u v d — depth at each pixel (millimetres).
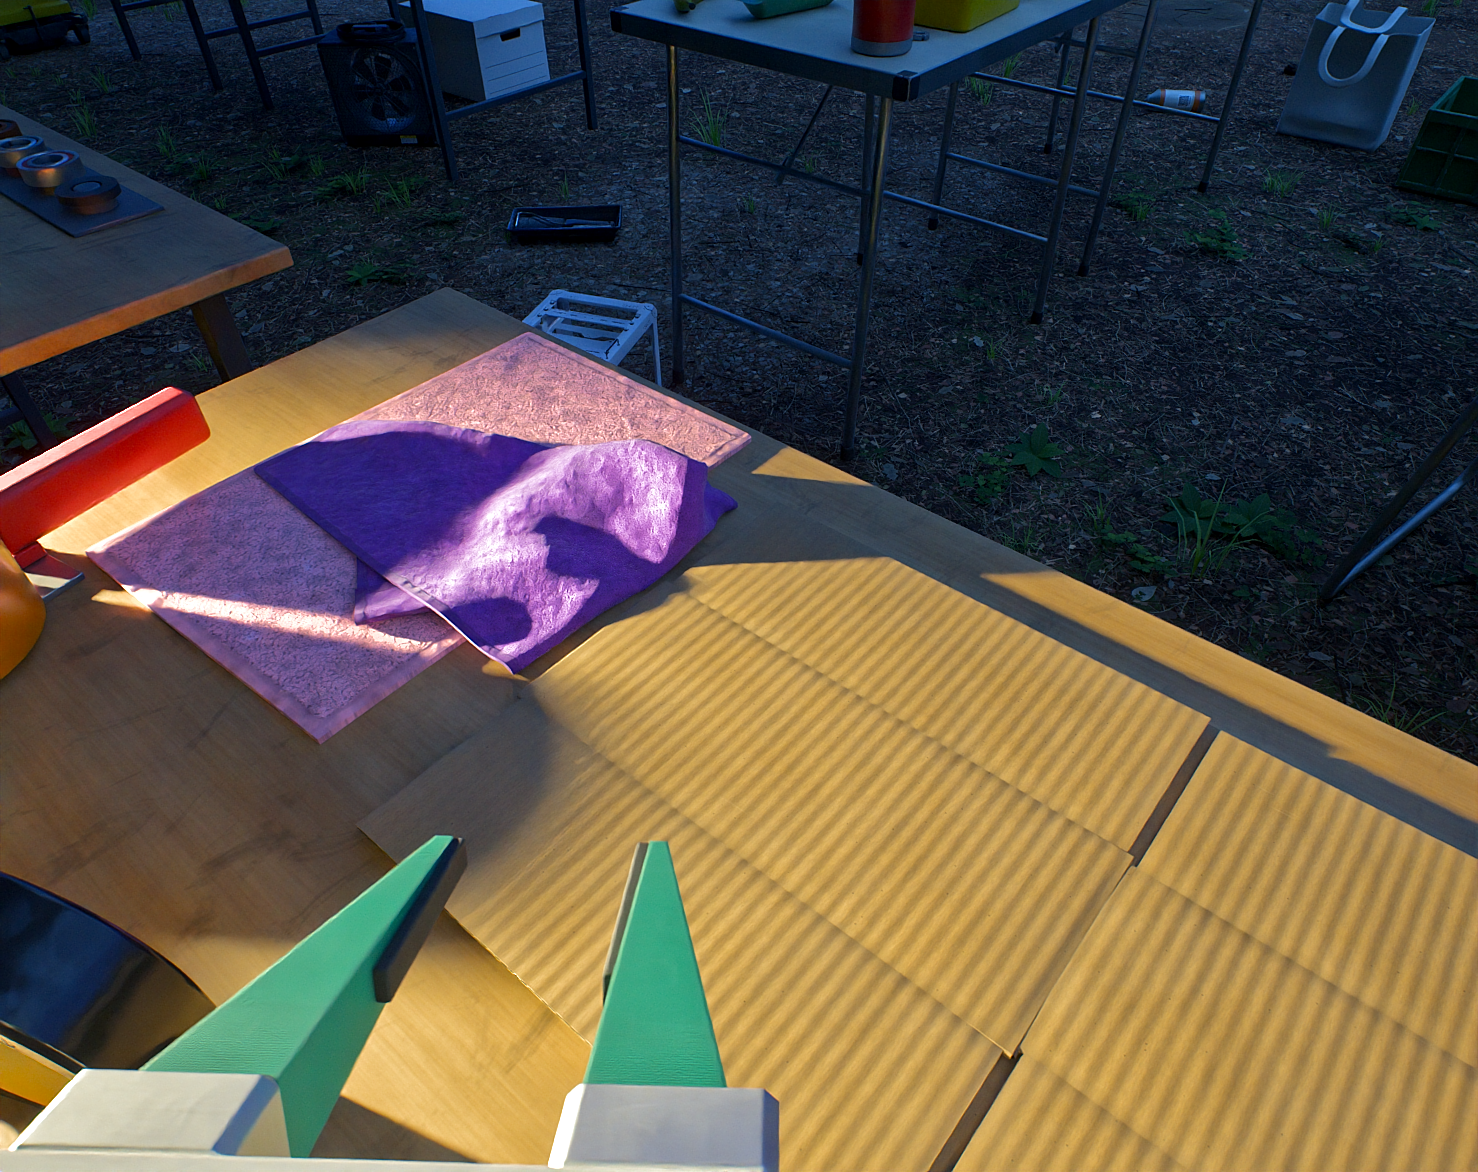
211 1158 77
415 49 2940
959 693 457
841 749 433
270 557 532
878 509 568
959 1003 351
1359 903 379
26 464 523
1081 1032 343
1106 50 2176
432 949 373
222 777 431
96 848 405
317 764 436
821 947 366
